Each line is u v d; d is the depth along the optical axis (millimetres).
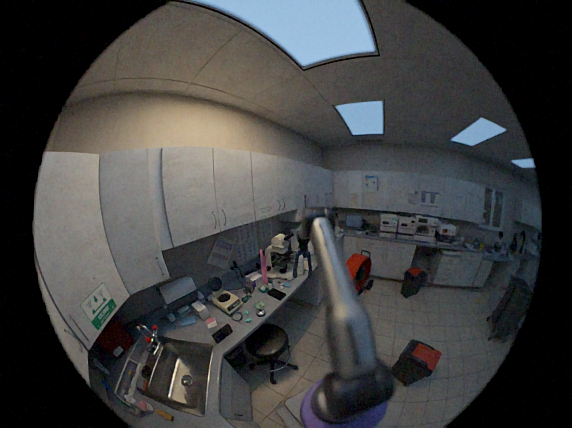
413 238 1991
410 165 2048
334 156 2929
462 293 1204
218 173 854
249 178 1081
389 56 305
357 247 2571
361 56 411
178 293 802
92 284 177
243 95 935
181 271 957
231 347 661
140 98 382
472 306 806
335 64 548
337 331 242
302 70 657
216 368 489
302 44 387
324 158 3072
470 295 1025
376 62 412
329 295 324
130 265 435
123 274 393
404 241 2000
